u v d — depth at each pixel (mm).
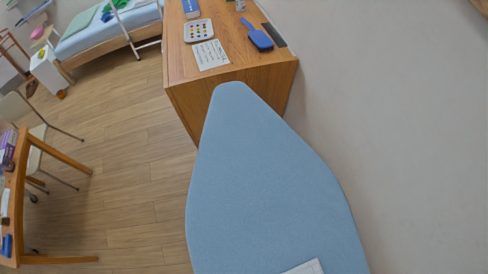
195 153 1415
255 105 523
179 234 1163
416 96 242
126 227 1175
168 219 1208
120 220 1195
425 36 186
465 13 103
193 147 1436
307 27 521
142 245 1122
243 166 450
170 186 1310
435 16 153
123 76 1821
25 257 469
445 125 194
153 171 1360
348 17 342
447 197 196
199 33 706
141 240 1138
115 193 1285
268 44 626
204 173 446
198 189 429
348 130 477
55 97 1794
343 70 430
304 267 342
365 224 456
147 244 1127
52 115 1667
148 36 1737
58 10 1624
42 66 1430
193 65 628
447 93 179
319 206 402
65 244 1073
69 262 766
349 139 482
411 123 267
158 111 1593
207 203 415
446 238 188
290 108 863
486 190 120
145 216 1214
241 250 368
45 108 1730
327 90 531
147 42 2060
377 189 394
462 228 157
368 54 329
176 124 1529
